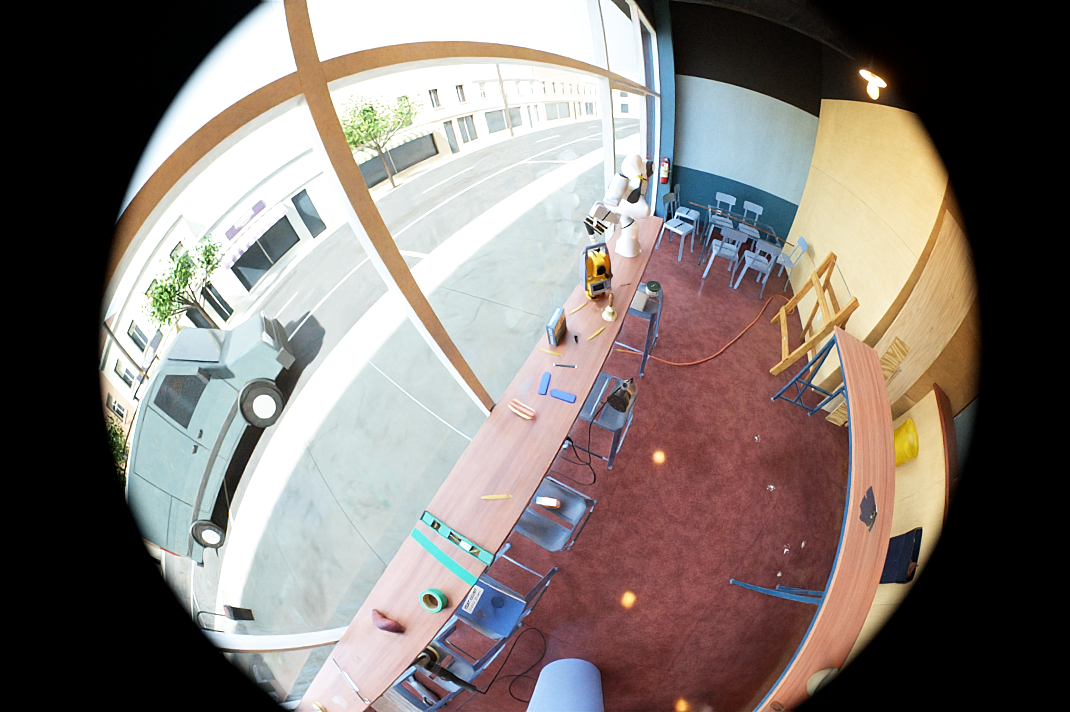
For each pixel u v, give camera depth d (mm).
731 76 1427
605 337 1222
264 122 121
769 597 711
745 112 1777
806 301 2113
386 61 216
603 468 1789
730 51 1068
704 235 3567
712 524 1319
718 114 2084
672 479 1624
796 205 2287
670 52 1512
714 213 3458
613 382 2233
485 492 856
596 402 1352
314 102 167
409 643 422
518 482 869
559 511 1032
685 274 2990
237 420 1765
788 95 1047
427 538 746
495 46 372
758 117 1699
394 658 347
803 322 2142
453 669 473
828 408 1453
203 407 1177
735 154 2434
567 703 349
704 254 3228
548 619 1094
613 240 1756
